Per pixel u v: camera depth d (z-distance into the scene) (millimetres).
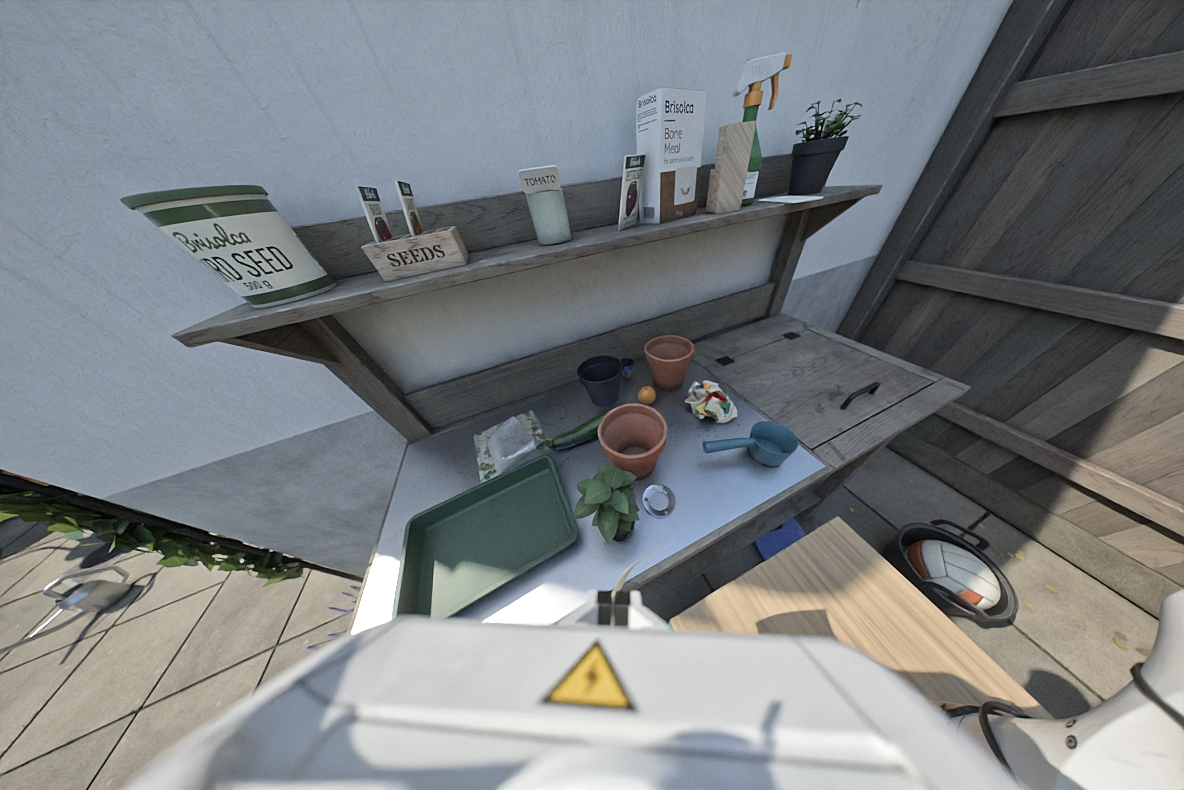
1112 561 866
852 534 446
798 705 69
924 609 364
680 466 527
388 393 580
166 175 344
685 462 533
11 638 1195
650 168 457
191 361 463
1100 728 141
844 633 357
